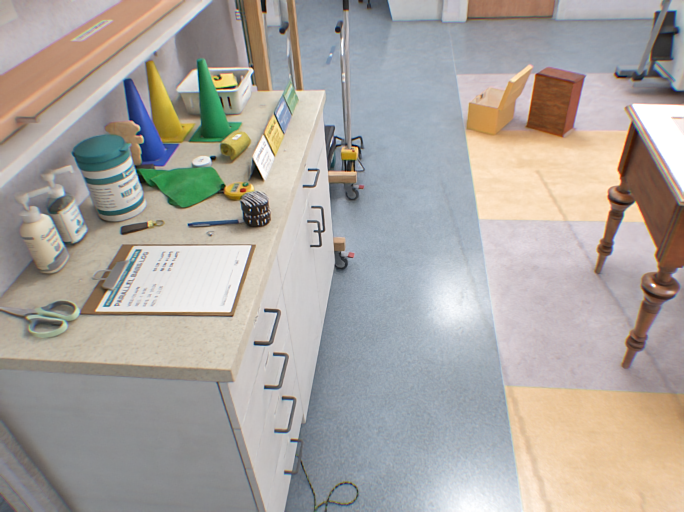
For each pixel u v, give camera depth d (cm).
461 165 326.2
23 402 109.7
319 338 205.1
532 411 190.0
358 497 169.0
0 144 86.5
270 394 131.0
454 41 507.5
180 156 160.1
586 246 260.0
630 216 277.2
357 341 220.0
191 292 111.7
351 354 214.7
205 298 110.0
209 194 140.8
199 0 155.4
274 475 137.5
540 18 550.4
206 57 227.7
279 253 136.7
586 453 176.4
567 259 253.2
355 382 203.9
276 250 127.2
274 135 159.8
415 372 206.1
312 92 193.2
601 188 298.9
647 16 533.1
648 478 168.6
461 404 193.8
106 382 102.2
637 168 197.9
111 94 155.7
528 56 466.6
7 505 172.4
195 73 190.4
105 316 108.0
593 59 453.7
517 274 246.8
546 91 340.1
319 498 169.3
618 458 174.4
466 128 364.5
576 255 255.1
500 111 348.5
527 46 486.8
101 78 108.6
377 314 231.4
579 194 295.3
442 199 298.3
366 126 374.6
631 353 196.4
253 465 117.3
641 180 193.2
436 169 324.0
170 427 109.8
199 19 219.0
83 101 99.5
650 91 397.3
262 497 125.7
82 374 101.5
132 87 147.7
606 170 313.5
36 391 106.7
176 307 108.4
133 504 134.1
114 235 130.0
